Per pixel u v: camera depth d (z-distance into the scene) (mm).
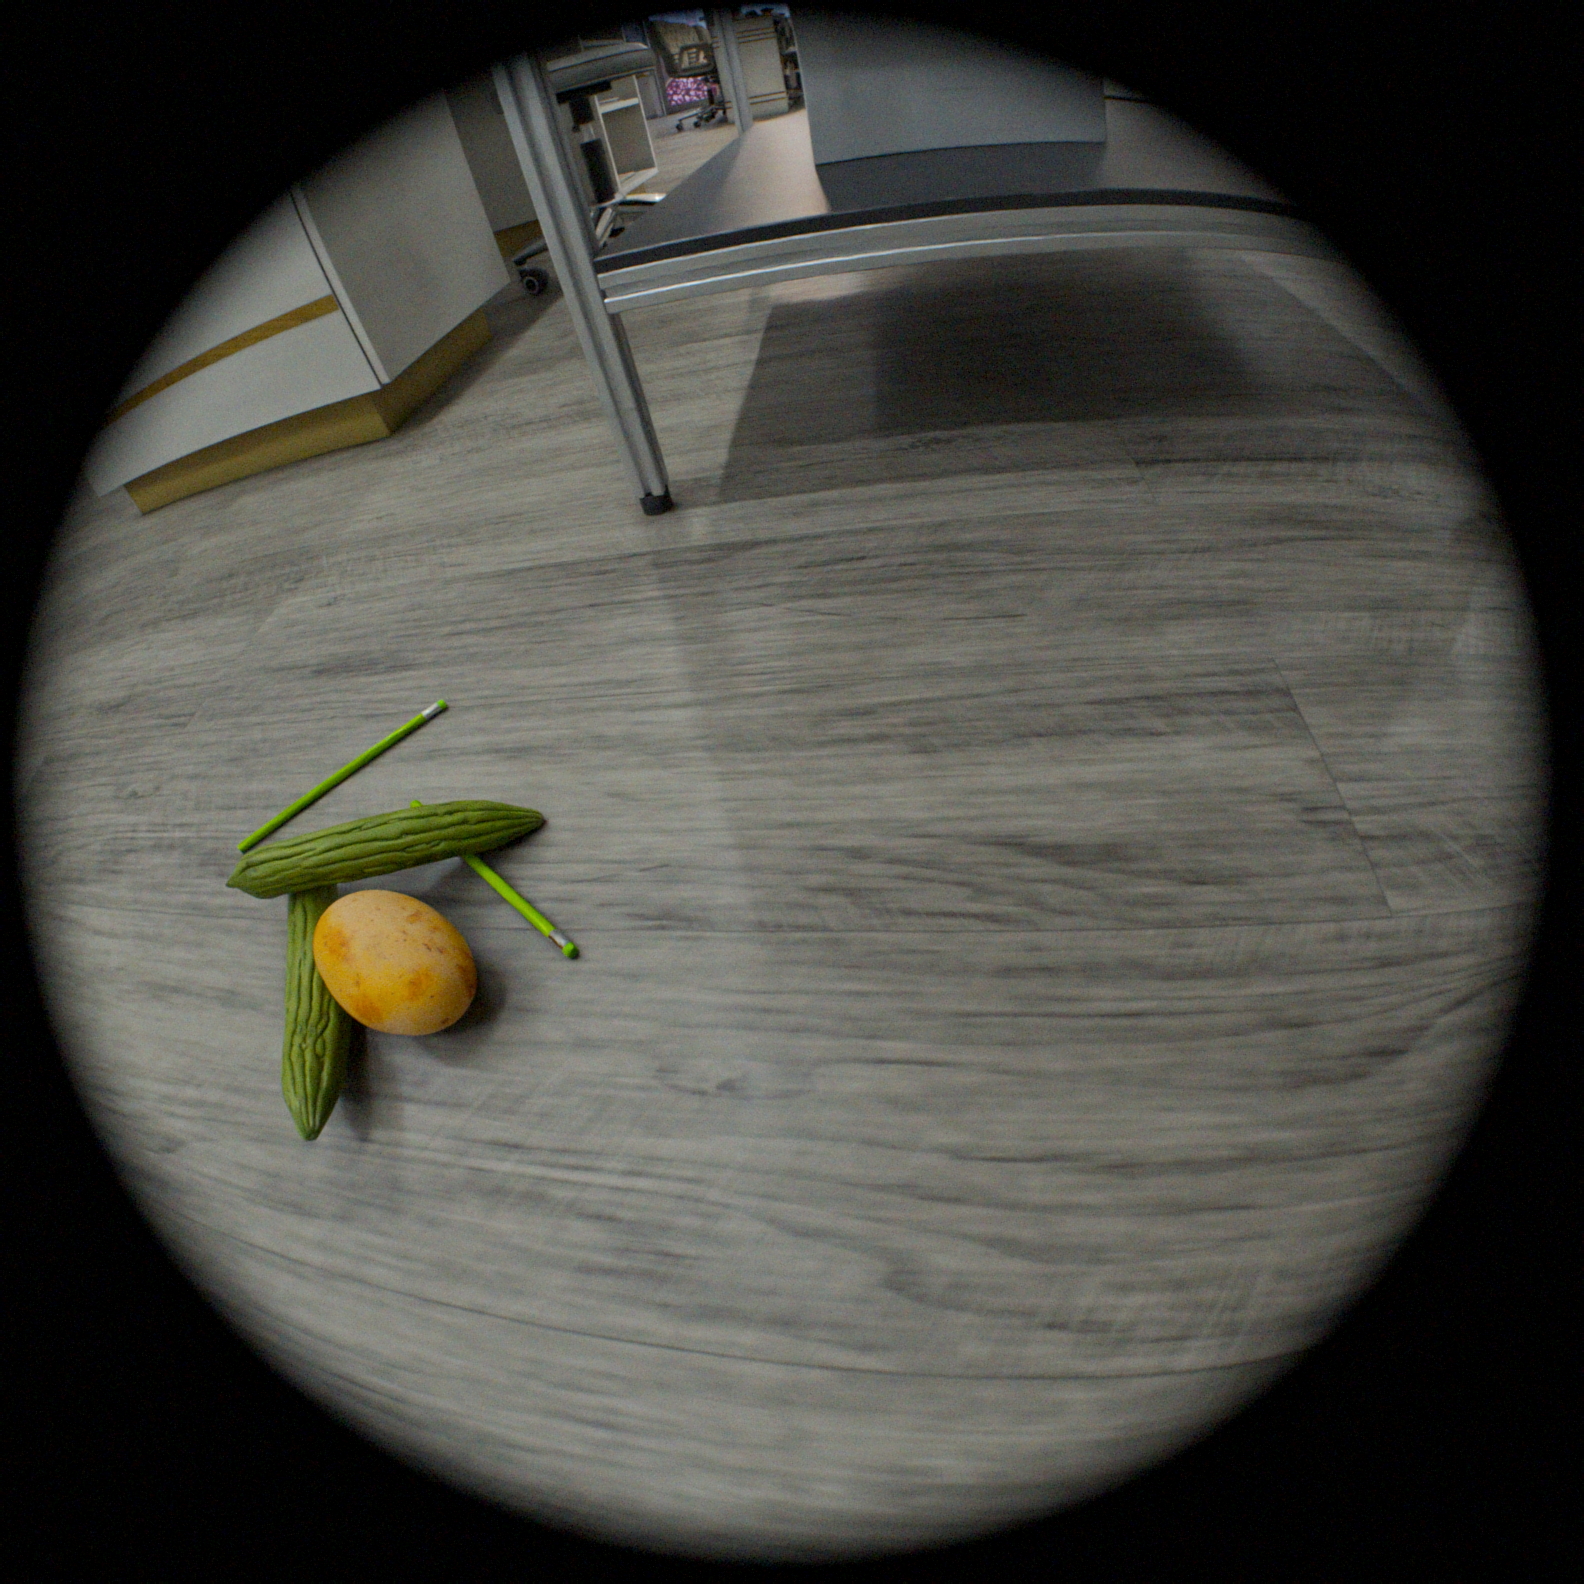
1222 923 320
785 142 830
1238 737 385
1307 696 394
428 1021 322
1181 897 333
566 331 1154
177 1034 380
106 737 618
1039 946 331
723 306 1075
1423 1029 268
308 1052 317
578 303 504
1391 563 454
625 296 500
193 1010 390
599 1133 311
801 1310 254
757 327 972
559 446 812
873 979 336
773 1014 333
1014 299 894
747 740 450
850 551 564
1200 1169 258
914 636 486
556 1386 247
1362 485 518
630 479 628
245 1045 368
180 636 716
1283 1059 277
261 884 368
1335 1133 253
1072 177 442
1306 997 291
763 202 515
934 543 551
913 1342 241
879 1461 216
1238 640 432
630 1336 256
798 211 465
